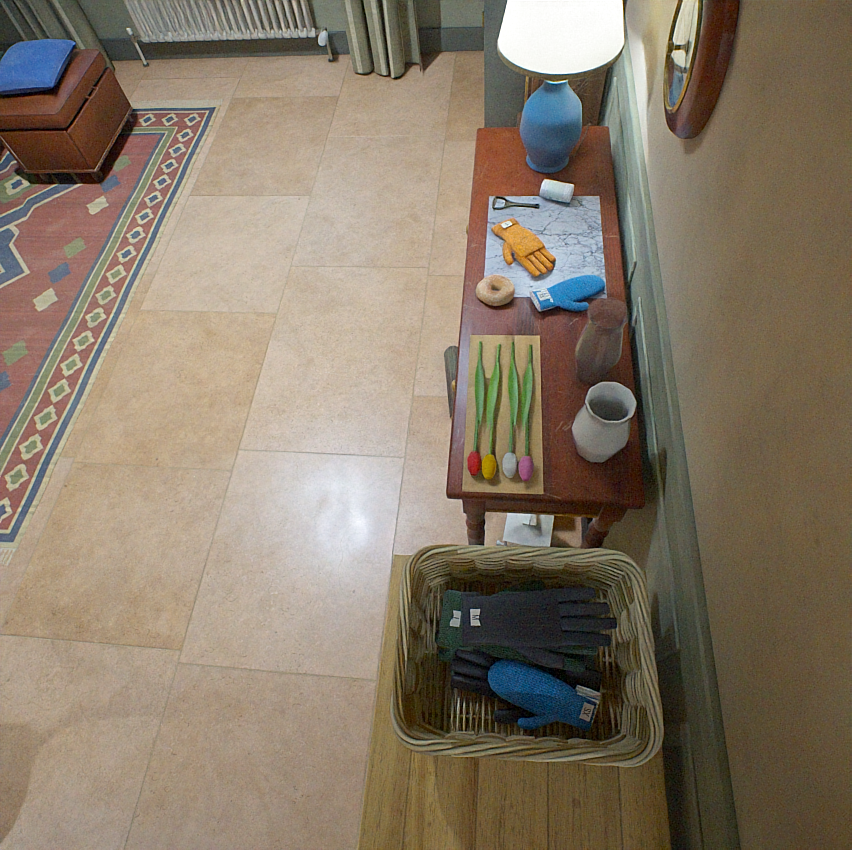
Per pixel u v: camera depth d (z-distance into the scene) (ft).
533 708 2.898
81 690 5.650
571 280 4.290
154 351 7.717
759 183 2.256
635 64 4.611
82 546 6.402
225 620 5.887
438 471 6.543
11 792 5.256
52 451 7.026
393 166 9.264
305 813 5.014
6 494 6.776
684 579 2.784
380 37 9.900
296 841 4.919
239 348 7.637
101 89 9.306
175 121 10.287
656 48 3.958
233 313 7.951
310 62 10.960
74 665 5.773
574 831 2.777
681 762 2.878
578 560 3.025
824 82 1.818
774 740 1.963
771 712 1.991
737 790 2.232
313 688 5.509
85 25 10.394
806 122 1.918
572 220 4.684
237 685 5.571
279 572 6.095
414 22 9.988
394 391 7.124
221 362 7.543
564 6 3.712
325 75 10.704
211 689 5.569
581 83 5.673
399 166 9.254
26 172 9.395
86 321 8.049
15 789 5.266
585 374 3.947
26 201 9.465
